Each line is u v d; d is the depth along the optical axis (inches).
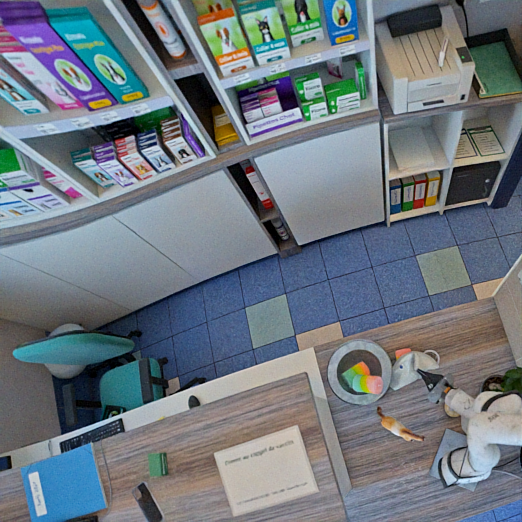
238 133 48.20
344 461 58.26
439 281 91.25
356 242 92.14
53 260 57.41
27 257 55.05
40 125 38.43
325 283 91.13
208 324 90.21
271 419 41.46
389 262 91.70
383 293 90.91
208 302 90.75
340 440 58.49
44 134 39.29
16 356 50.20
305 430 41.37
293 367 59.46
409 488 57.88
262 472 40.82
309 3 35.84
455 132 62.00
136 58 39.23
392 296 90.85
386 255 91.82
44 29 32.49
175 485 40.69
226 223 68.32
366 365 59.09
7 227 49.74
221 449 41.13
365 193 74.56
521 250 92.18
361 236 92.29
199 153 48.96
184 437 41.22
